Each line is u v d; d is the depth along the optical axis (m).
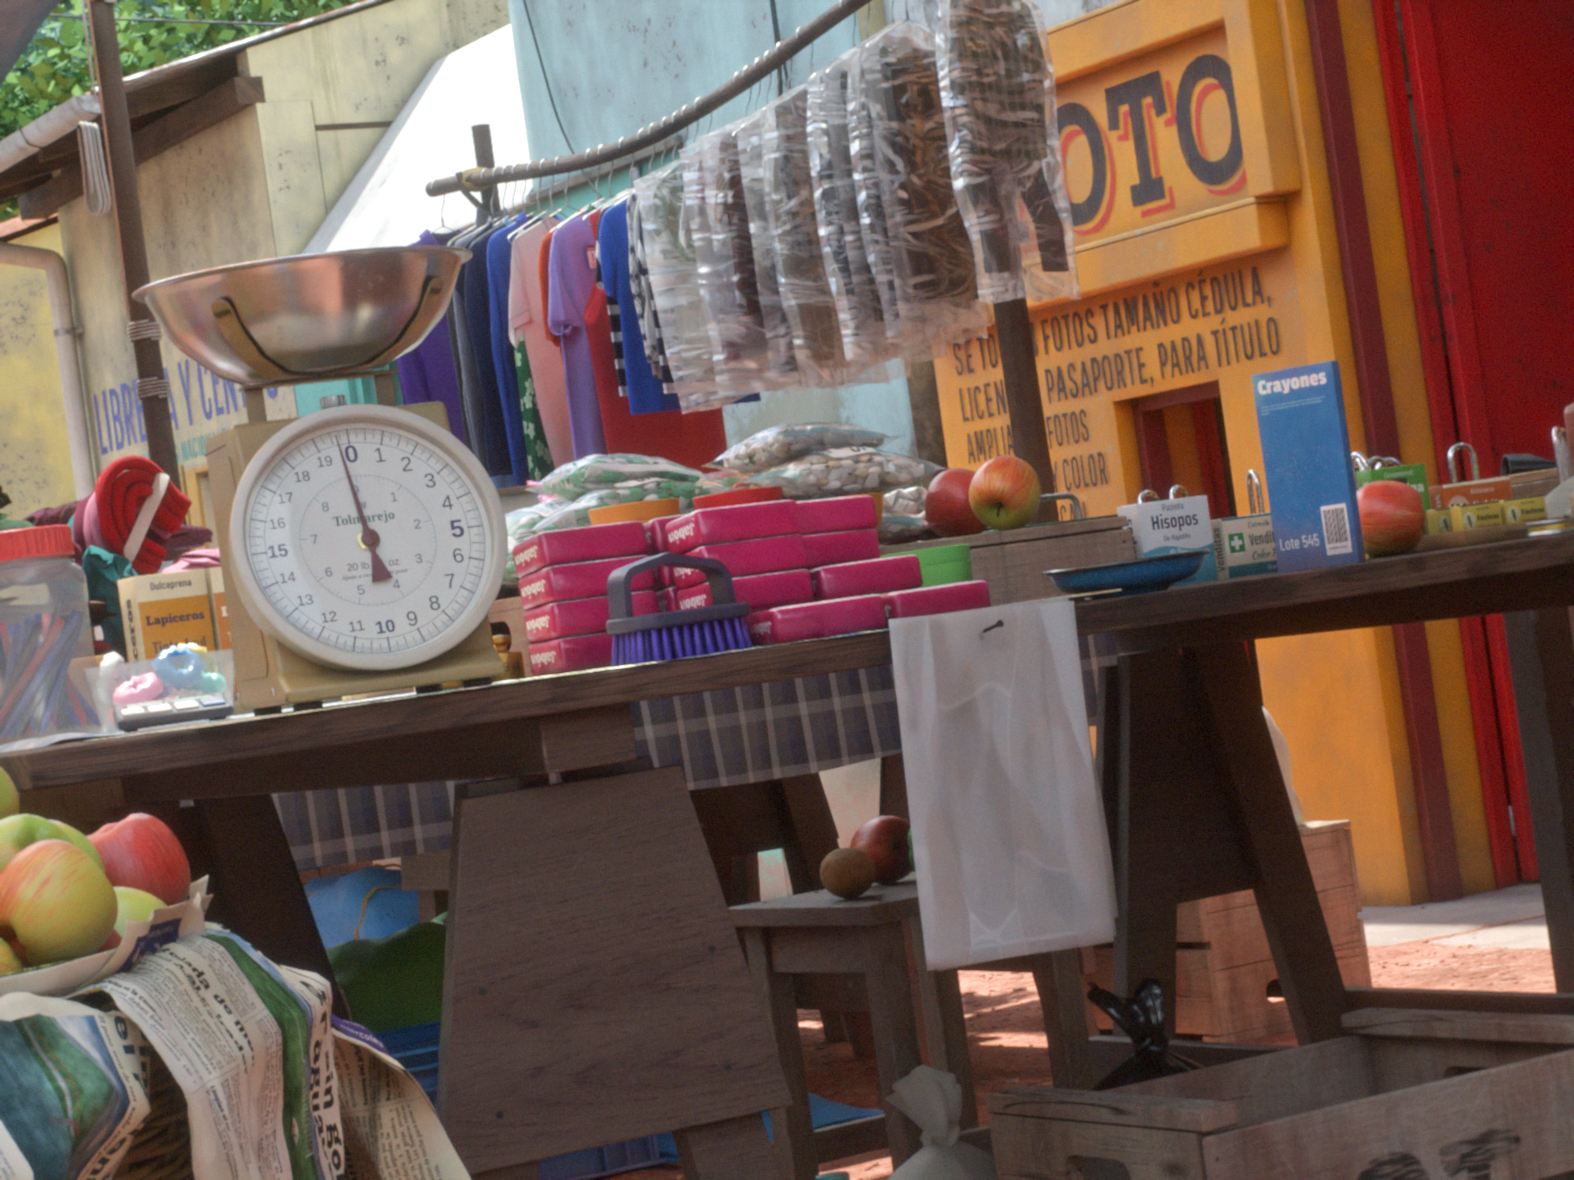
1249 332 7.248
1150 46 7.349
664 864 2.818
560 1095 2.759
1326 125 7.051
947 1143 3.471
